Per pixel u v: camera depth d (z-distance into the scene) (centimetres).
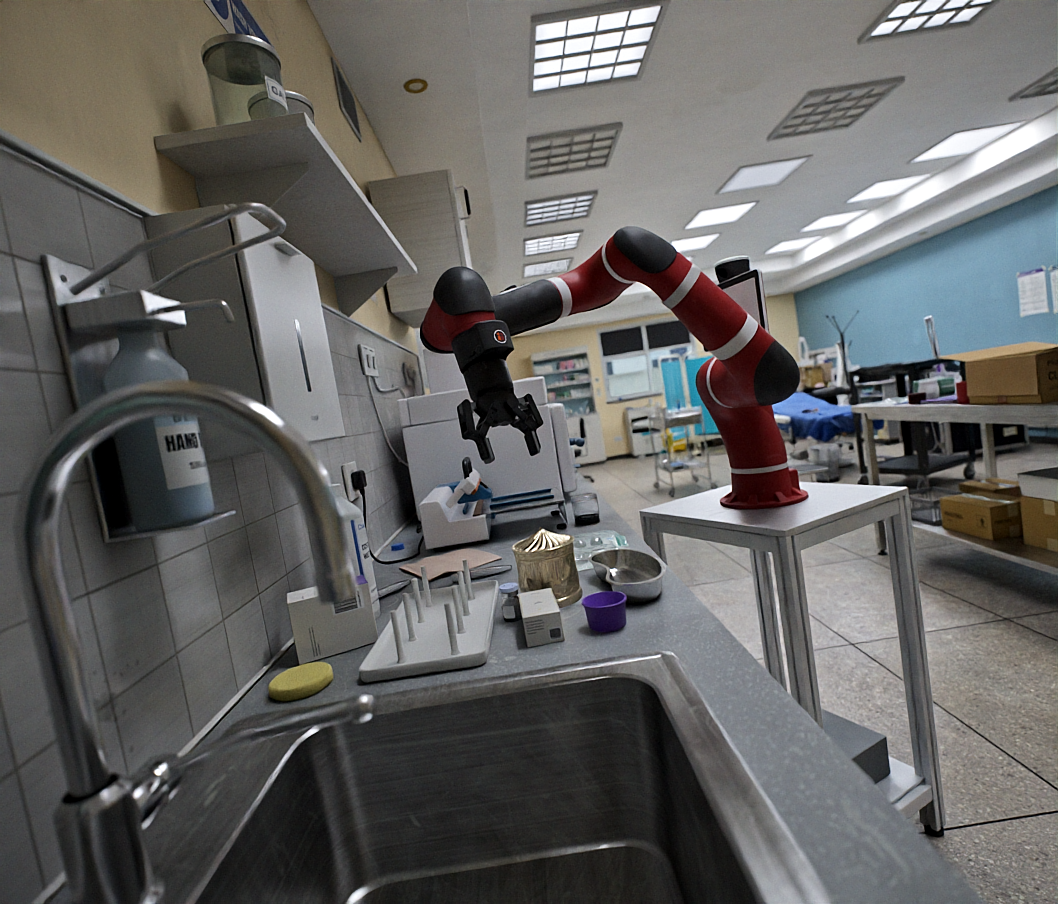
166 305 56.8
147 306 54.0
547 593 81.5
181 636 63.8
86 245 58.9
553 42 266.3
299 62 150.2
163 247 69.6
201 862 44.0
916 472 469.7
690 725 51.3
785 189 556.2
